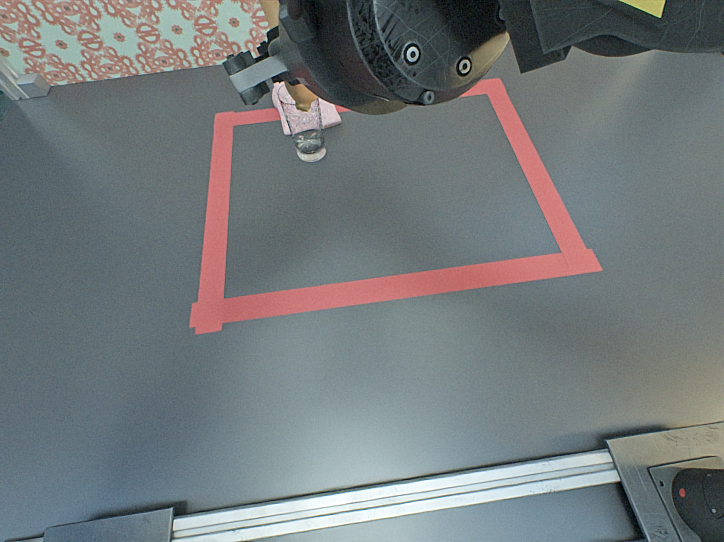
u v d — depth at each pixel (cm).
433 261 55.2
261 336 50.7
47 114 78.2
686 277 51.8
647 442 38.8
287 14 12.6
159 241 59.8
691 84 72.1
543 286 52.2
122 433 45.3
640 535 37.8
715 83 71.9
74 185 67.2
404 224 58.9
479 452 42.3
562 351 47.5
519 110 71.0
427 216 59.5
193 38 78.5
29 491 42.7
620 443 38.9
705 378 45.0
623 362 46.4
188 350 50.3
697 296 50.3
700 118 67.3
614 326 48.8
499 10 10.7
